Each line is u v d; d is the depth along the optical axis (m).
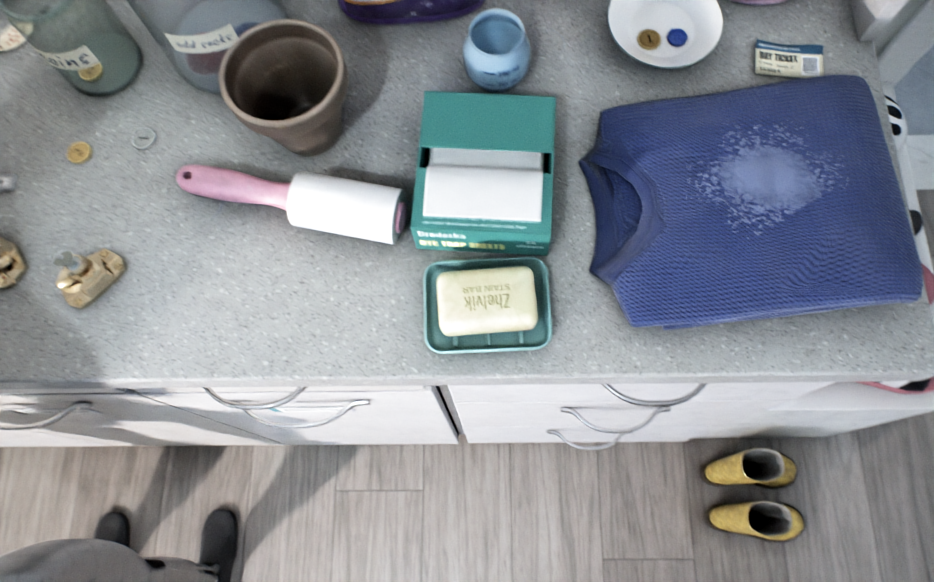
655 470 1.475
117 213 0.678
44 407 0.917
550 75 0.714
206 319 0.643
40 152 0.701
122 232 0.672
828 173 0.615
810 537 1.427
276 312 0.643
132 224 0.674
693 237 0.621
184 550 1.448
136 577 1.048
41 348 0.638
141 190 0.685
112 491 1.489
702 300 0.602
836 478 1.461
